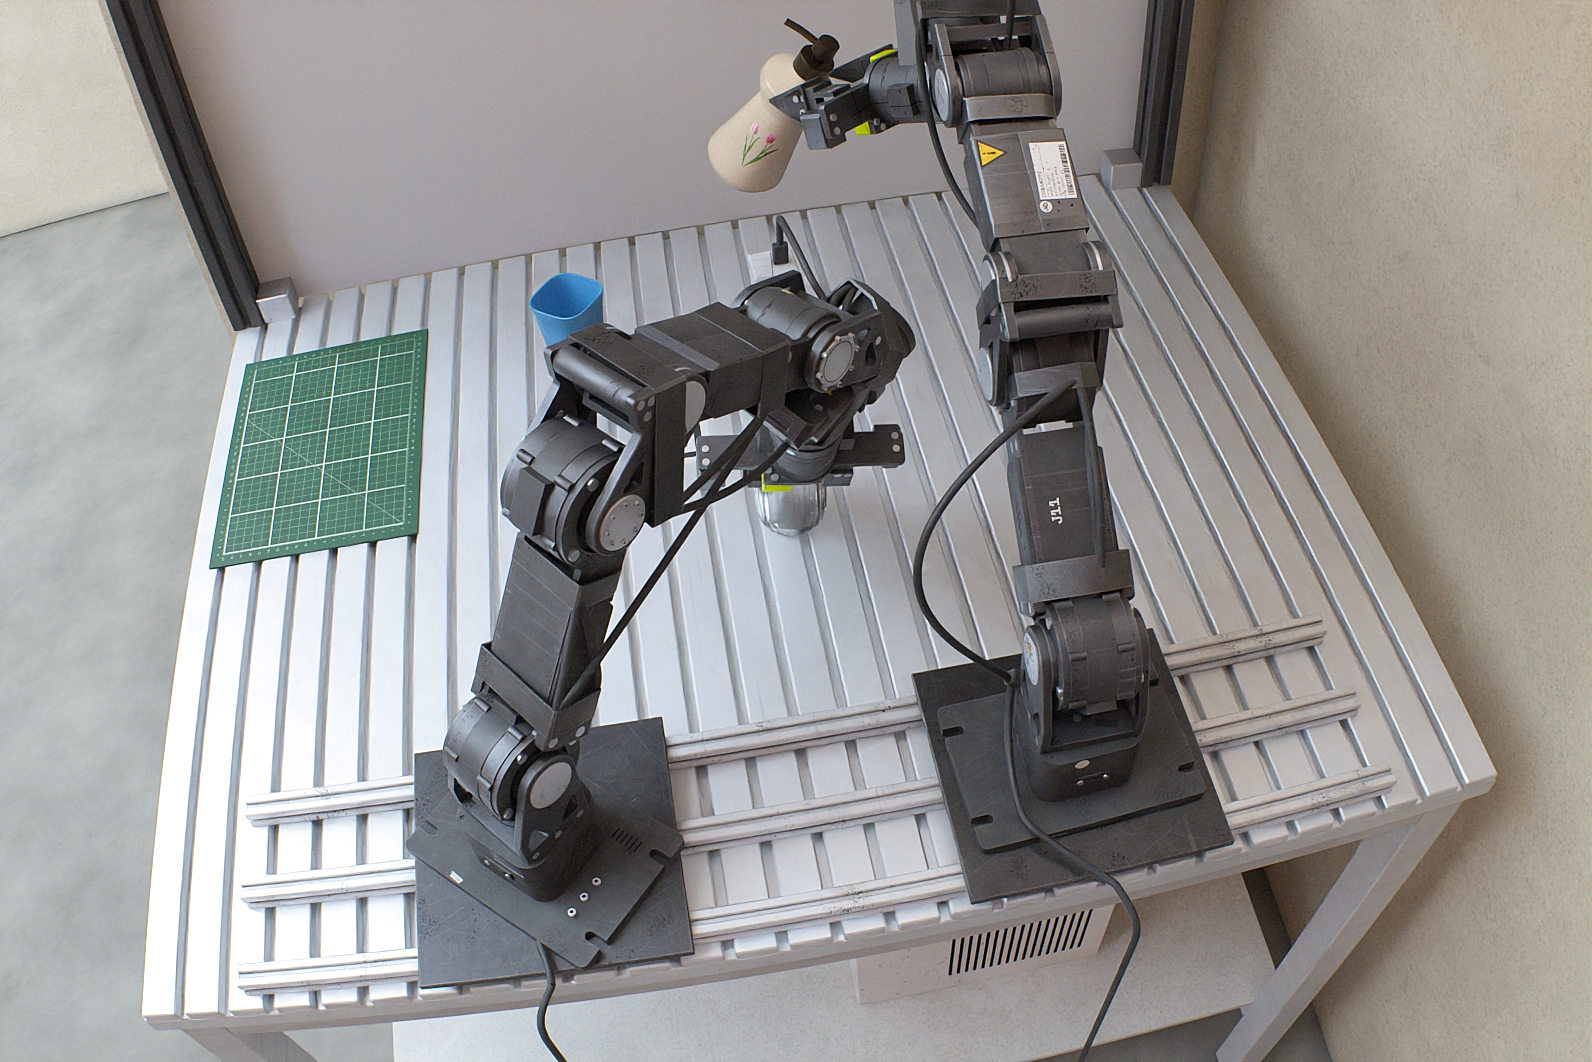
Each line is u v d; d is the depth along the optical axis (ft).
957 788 3.187
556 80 4.323
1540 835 3.572
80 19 9.189
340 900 3.122
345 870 3.108
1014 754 3.208
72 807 6.518
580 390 2.580
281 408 4.350
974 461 2.736
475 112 4.351
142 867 6.271
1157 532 3.804
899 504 3.926
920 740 3.384
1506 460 3.573
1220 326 4.454
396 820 3.279
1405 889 4.540
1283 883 5.794
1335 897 3.978
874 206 5.421
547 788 2.750
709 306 2.808
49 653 7.258
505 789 2.697
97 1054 5.534
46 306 9.684
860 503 3.936
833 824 3.205
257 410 4.352
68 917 6.053
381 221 4.603
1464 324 3.686
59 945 5.938
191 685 3.586
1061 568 2.875
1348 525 3.780
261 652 3.660
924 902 3.058
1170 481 3.934
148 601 7.509
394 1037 4.908
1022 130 2.820
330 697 3.546
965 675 3.408
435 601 3.763
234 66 3.998
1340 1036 5.232
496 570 3.882
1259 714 3.292
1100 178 5.495
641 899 3.009
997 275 2.701
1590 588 3.214
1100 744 3.000
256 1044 3.241
